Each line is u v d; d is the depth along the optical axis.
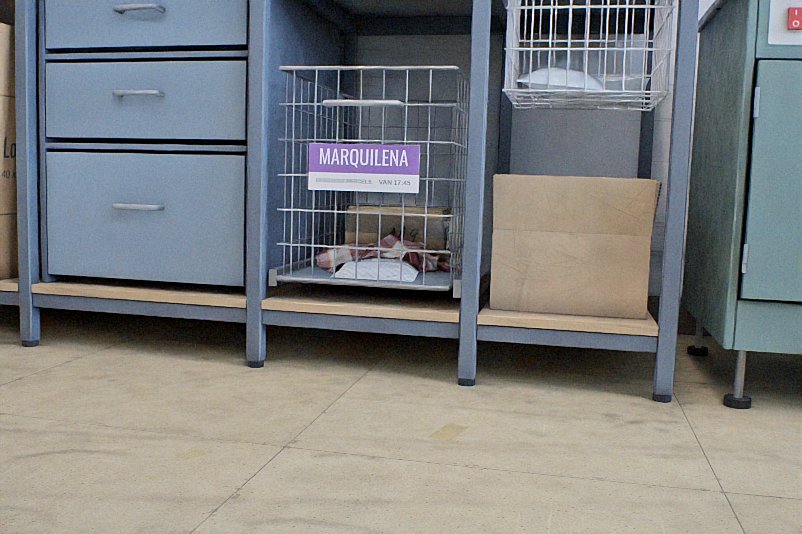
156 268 1.644
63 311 2.147
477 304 1.475
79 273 1.686
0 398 1.304
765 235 1.312
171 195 1.619
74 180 1.665
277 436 1.165
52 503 0.896
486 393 1.443
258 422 1.229
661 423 1.286
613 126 2.081
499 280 1.527
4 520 0.846
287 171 1.769
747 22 1.299
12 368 1.506
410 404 1.357
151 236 1.638
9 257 1.751
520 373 1.605
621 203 1.444
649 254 1.456
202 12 1.562
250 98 1.523
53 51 1.680
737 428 1.267
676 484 1.018
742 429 1.262
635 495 0.978
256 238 1.551
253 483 0.981
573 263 1.490
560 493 0.979
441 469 1.051
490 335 1.474
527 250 1.508
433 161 2.064
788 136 1.287
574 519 0.902
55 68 1.647
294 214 1.831
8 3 2.034
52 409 1.255
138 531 0.835
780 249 1.309
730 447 1.171
